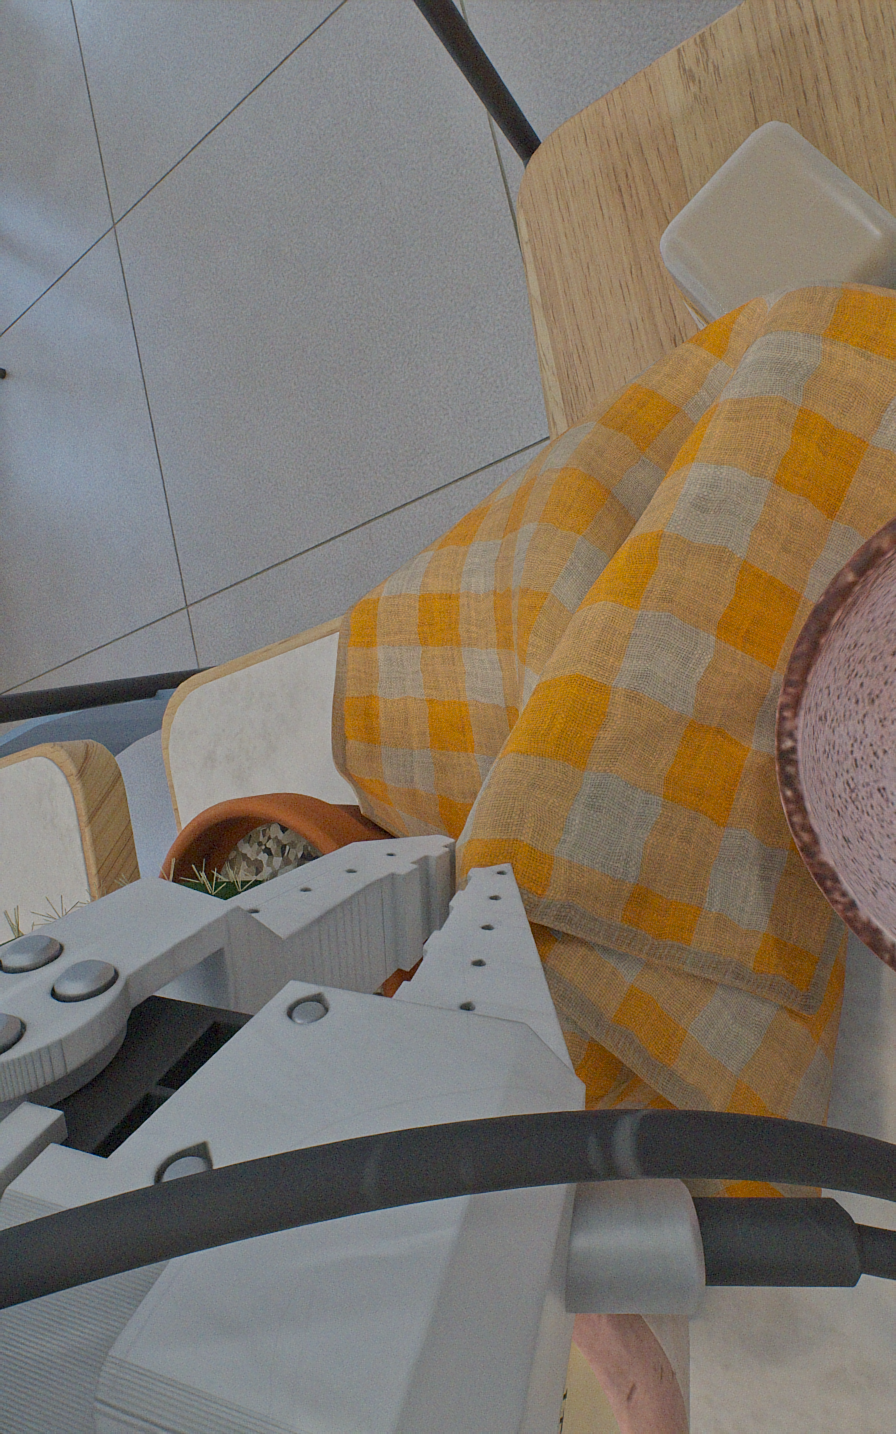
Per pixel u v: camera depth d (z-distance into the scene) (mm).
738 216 314
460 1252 51
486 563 231
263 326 1295
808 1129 51
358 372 1189
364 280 1175
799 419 157
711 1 887
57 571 1658
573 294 520
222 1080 67
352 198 1181
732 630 154
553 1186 61
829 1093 172
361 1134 61
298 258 1246
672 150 480
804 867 160
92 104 1524
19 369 1706
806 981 159
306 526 1261
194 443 1401
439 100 1090
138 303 1472
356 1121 62
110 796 374
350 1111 63
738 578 155
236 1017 82
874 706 158
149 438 1471
